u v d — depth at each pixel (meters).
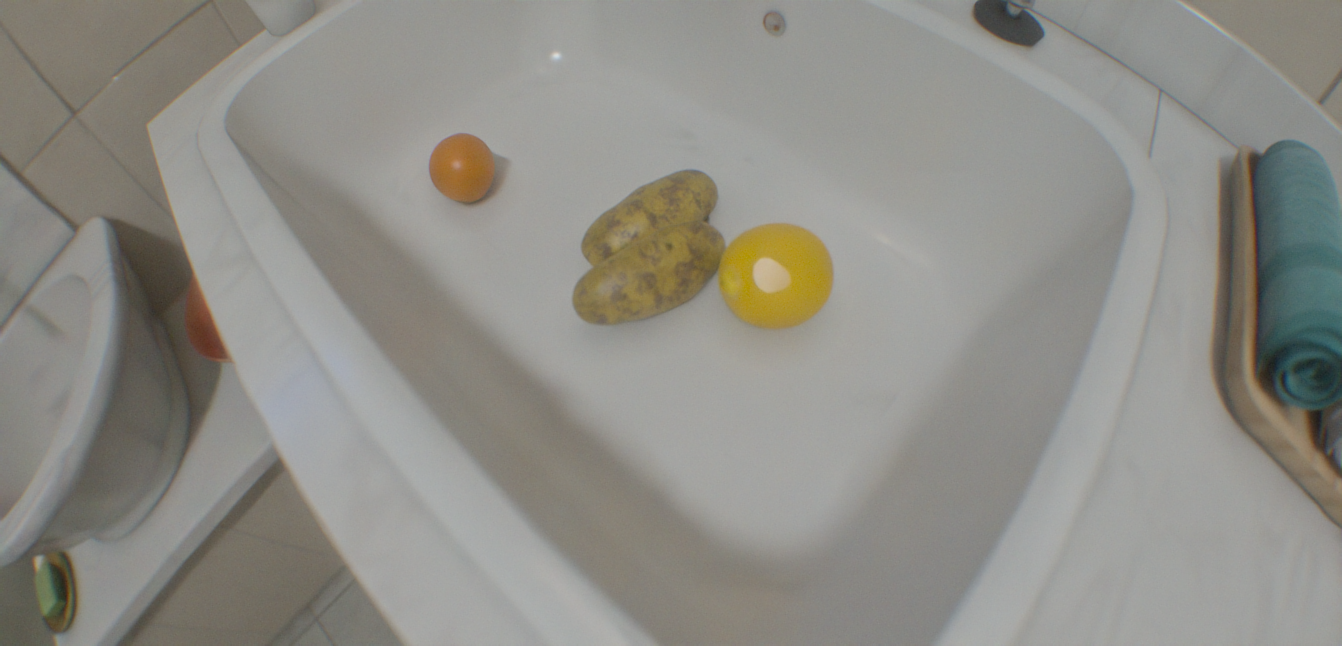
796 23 0.305
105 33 0.428
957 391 0.266
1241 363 0.130
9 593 0.588
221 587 0.676
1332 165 0.151
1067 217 0.238
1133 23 0.218
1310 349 0.109
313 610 0.902
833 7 0.279
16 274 0.457
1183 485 0.132
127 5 0.432
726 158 0.388
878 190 0.339
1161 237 0.170
